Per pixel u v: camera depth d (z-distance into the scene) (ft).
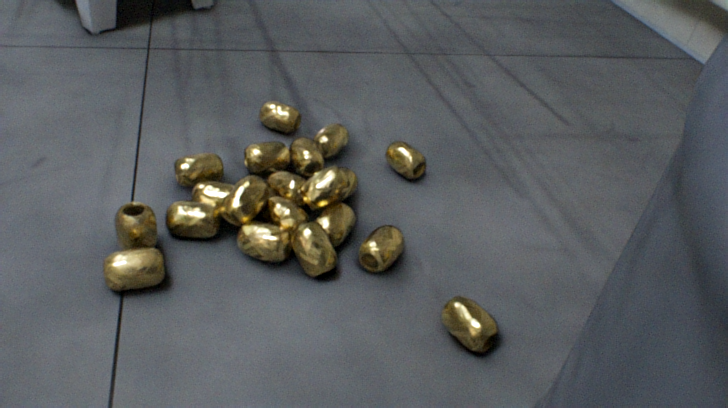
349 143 3.164
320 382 1.982
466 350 2.167
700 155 0.418
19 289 2.128
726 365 0.333
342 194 2.529
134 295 2.173
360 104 3.515
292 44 4.057
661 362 0.417
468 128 3.454
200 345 2.038
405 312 2.274
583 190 3.094
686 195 0.431
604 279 2.568
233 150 2.977
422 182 2.966
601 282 2.550
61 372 1.891
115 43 3.735
